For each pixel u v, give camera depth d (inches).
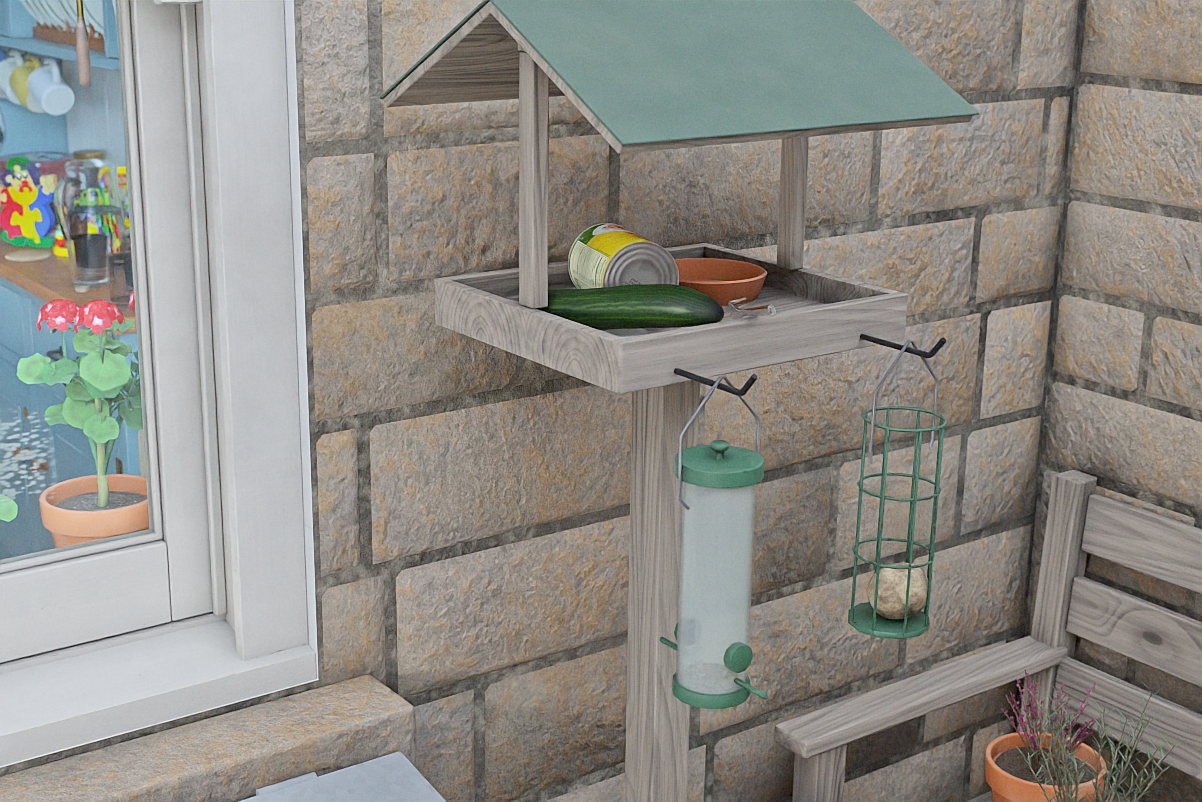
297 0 61.48
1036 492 94.36
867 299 61.68
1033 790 82.24
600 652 77.75
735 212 76.13
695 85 55.42
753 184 76.40
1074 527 89.77
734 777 84.81
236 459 65.19
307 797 62.58
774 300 66.14
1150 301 86.37
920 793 94.24
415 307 67.34
